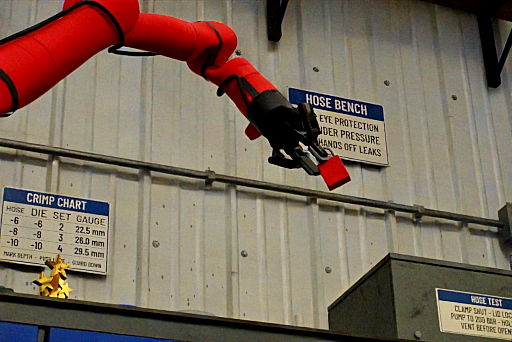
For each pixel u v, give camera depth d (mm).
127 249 2631
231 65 1979
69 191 2646
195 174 2751
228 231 2749
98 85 2820
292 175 2915
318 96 3047
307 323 2720
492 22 3484
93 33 1691
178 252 2675
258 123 1923
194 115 2888
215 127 2895
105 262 2569
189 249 2694
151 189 2733
